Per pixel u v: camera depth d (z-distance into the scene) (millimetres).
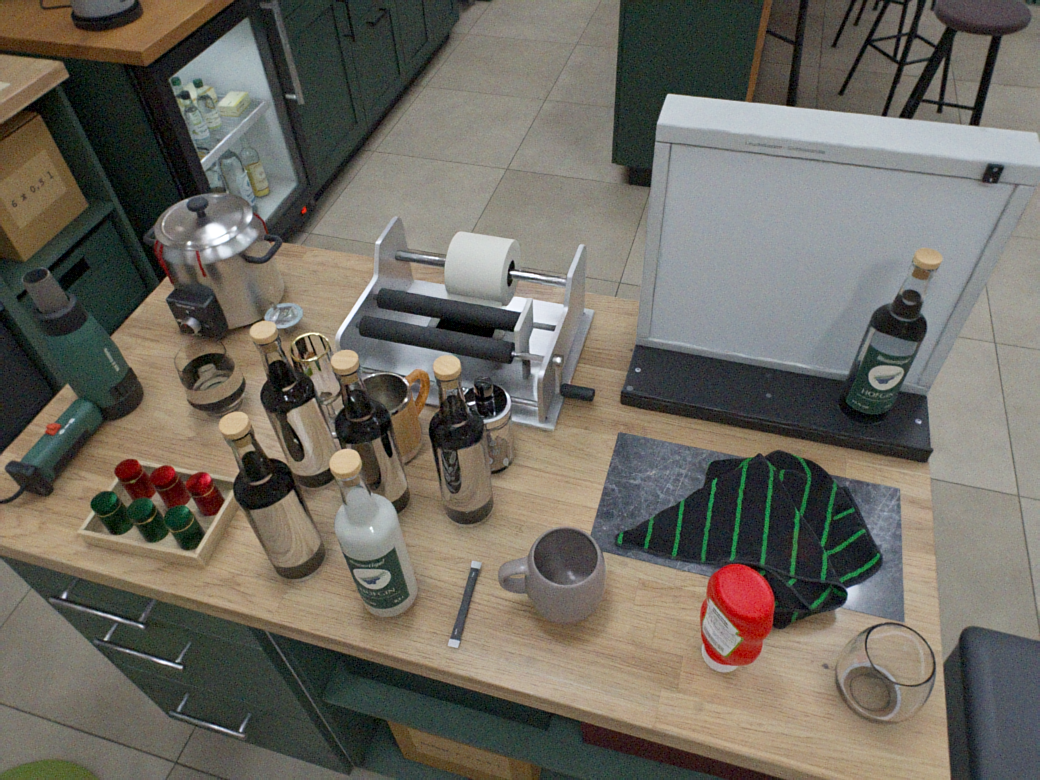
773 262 1017
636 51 2675
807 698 840
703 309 1108
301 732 1392
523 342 1089
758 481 1007
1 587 1971
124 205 2399
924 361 1064
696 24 2554
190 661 1256
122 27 2060
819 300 1040
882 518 987
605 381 1166
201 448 1104
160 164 2226
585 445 1085
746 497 1000
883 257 966
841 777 786
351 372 830
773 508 988
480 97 3629
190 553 956
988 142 863
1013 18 2532
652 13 2568
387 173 3216
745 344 1133
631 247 2830
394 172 3219
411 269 1307
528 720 1217
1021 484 2079
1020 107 3404
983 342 2441
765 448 1071
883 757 798
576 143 3325
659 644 887
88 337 1052
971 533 1983
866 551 941
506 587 882
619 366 1186
